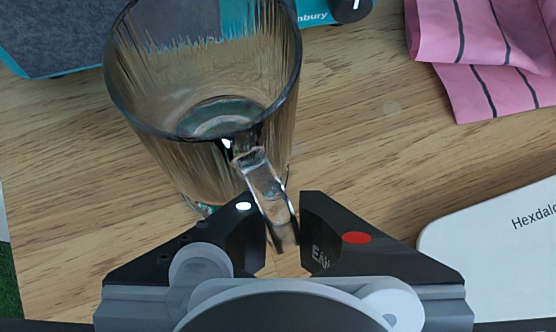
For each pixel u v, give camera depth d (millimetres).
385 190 288
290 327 74
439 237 260
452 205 285
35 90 309
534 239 259
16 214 280
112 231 277
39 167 290
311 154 295
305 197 183
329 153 296
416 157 295
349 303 86
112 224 279
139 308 110
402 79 314
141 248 274
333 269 124
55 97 308
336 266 126
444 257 256
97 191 286
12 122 301
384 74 316
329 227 155
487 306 247
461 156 296
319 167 292
